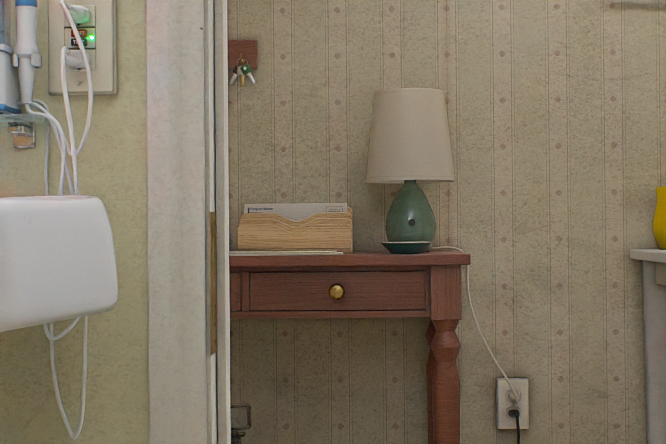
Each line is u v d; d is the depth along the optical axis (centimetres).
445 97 256.8
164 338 114.3
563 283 255.6
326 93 257.8
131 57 116.3
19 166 116.6
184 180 114.7
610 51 255.6
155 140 114.4
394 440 256.8
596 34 255.7
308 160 257.8
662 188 243.6
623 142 255.3
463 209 256.5
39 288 84.8
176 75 114.6
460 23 256.8
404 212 238.7
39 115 112.8
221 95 119.7
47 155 116.0
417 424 256.6
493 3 256.5
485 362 256.1
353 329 257.2
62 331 116.4
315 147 257.8
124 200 116.2
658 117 255.1
